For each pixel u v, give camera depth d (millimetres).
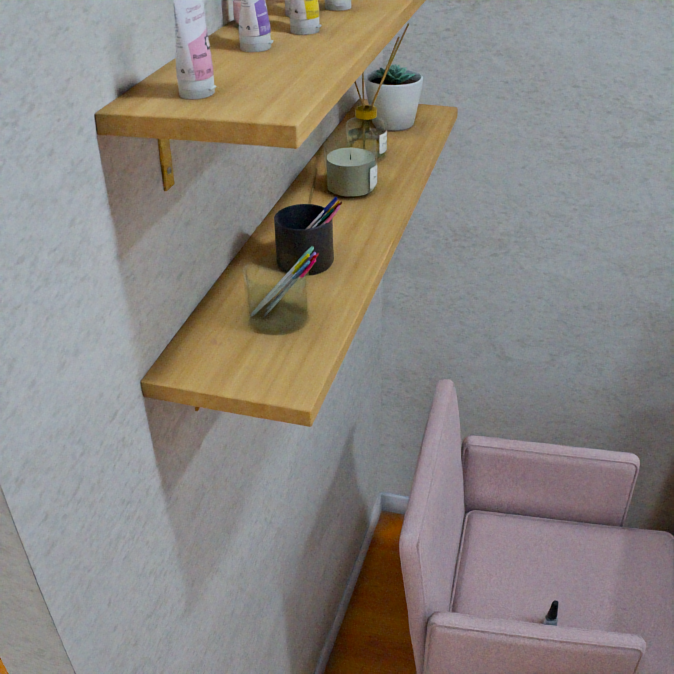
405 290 2070
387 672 2034
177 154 920
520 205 1864
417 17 1697
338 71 813
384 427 2328
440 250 1983
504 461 1804
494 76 1721
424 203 1929
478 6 1649
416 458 2358
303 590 1748
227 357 942
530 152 1790
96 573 863
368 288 1052
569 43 1637
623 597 1657
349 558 2176
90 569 849
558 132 1748
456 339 2106
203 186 999
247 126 708
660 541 1770
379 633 2135
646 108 1663
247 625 1402
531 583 1692
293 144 706
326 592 1968
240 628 1366
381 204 1240
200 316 1010
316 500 1746
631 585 1680
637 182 1755
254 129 708
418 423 2287
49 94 671
